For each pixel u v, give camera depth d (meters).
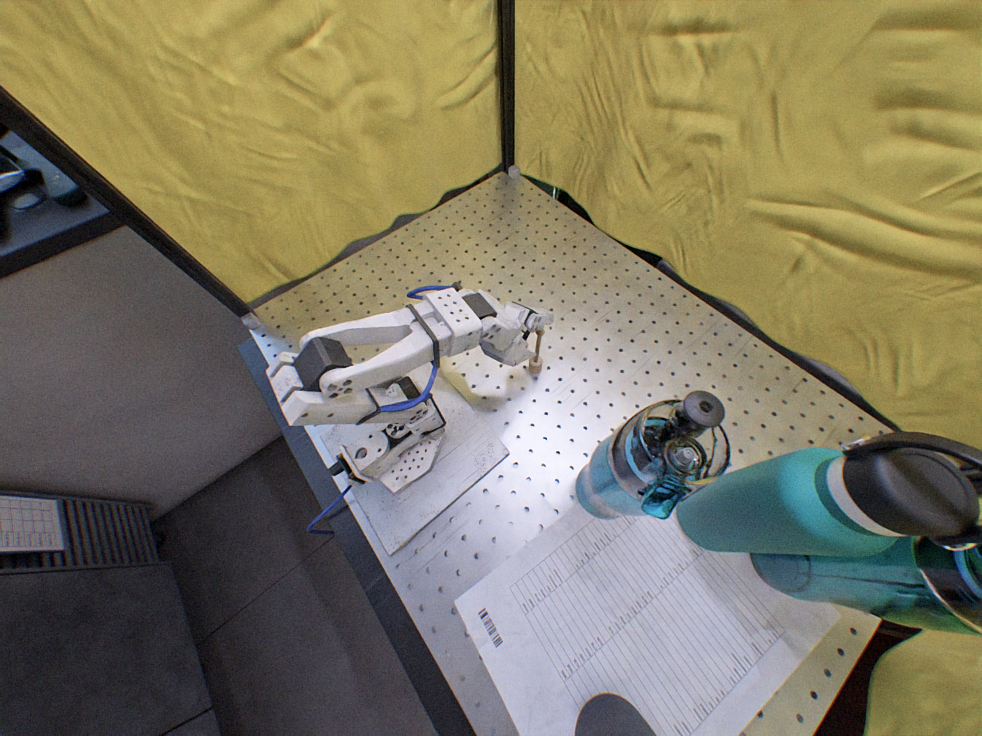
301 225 0.565
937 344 0.389
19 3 0.300
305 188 0.539
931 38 0.279
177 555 1.233
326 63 0.449
